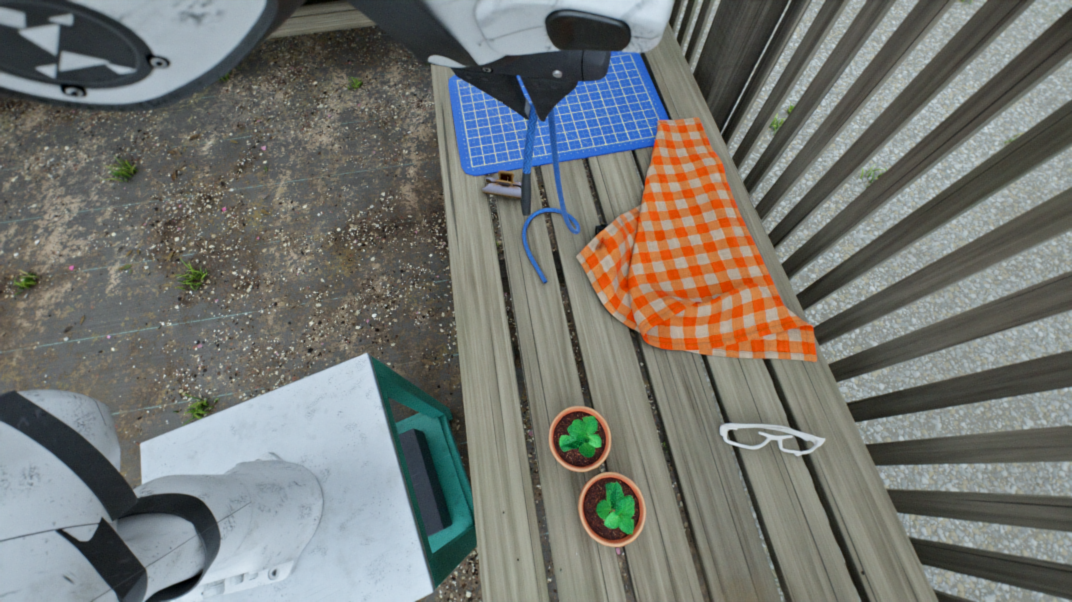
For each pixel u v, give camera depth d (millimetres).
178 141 1855
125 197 1733
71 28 86
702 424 610
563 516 564
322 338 1469
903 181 629
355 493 630
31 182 1771
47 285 1569
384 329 1480
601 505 460
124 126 1896
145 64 100
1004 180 504
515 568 540
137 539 368
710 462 589
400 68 2029
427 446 1160
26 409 322
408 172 1767
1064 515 499
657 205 758
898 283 665
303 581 585
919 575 531
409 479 675
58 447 321
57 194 1744
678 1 1212
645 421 613
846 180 739
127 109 111
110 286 1564
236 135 1865
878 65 639
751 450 594
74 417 341
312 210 1693
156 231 1662
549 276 712
